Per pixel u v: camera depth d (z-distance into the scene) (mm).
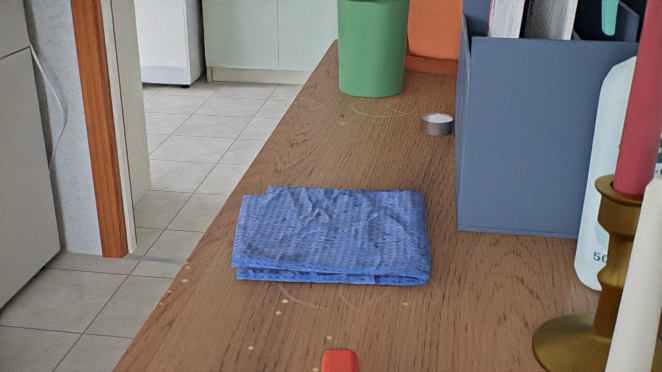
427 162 806
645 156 422
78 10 2014
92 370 1791
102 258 2302
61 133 2172
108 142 2158
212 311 534
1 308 2039
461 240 638
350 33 1004
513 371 472
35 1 2037
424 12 1144
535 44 583
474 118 613
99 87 2094
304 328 515
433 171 782
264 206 670
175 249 2358
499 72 596
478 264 599
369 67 1010
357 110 977
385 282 566
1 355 1844
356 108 985
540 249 623
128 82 2549
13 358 1833
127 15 2506
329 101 1014
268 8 3956
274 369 473
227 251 617
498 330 514
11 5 1932
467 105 610
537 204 634
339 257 583
